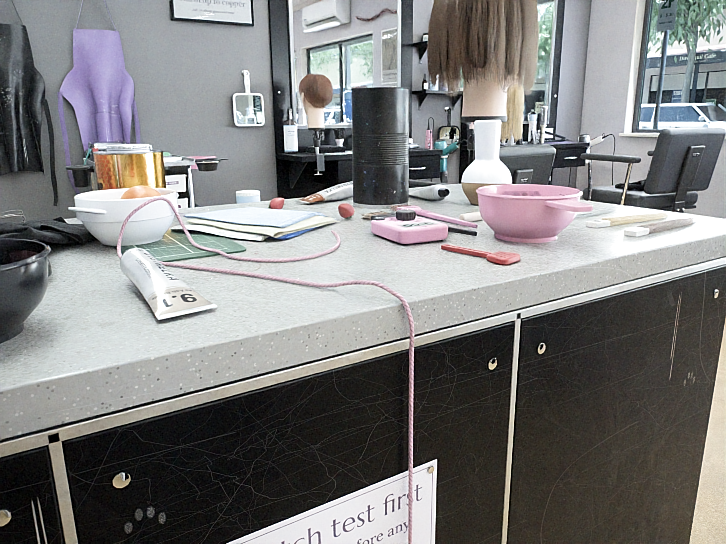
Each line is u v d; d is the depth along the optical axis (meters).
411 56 3.752
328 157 3.215
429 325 0.507
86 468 0.374
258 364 0.425
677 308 0.729
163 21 2.939
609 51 4.484
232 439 0.427
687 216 0.878
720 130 3.218
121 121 2.905
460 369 0.541
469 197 1.012
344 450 0.487
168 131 3.065
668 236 0.736
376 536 0.528
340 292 0.516
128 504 0.395
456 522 0.586
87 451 0.372
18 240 0.462
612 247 0.679
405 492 0.536
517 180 2.474
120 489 0.389
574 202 0.653
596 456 0.701
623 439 0.726
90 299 0.504
